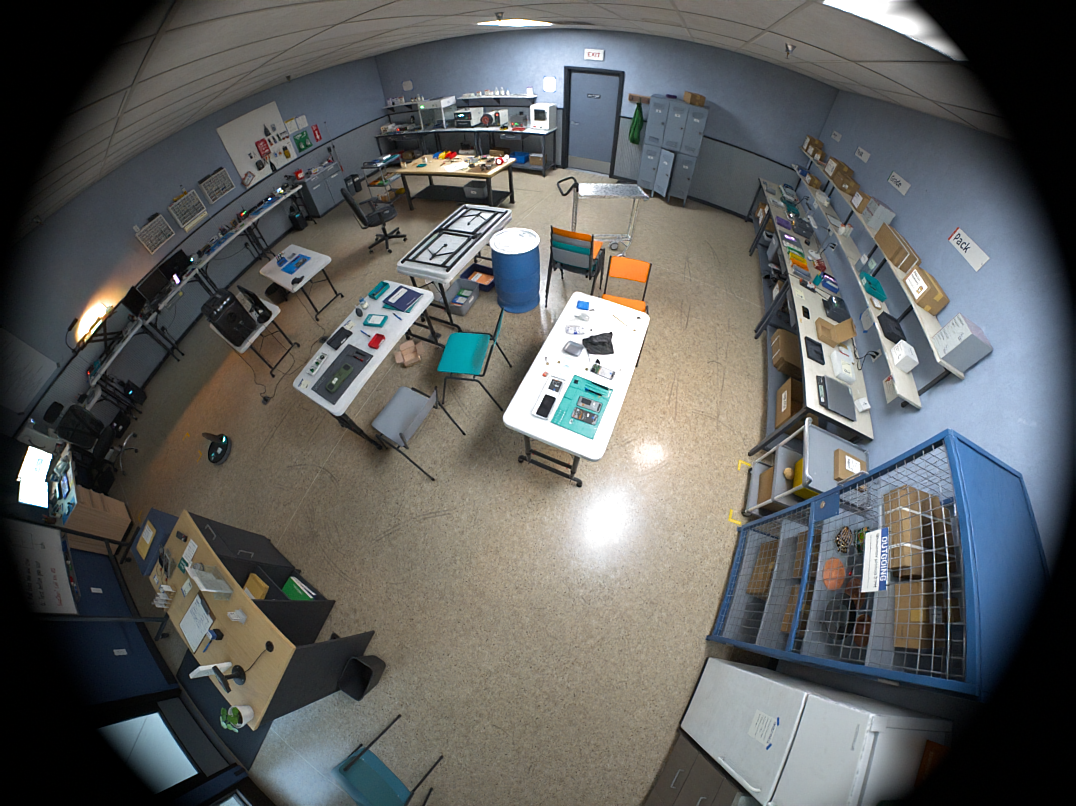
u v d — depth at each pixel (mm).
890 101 1263
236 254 4013
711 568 2000
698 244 4074
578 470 2455
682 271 3708
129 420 2696
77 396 1966
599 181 5158
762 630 1298
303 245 4513
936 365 1056
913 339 1282
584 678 1658
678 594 1927
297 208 4772
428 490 2386
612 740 1390
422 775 1227
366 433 2640
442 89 4680
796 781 488
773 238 3452
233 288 4099
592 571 2060
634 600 1933
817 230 2940
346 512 2273
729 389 2796
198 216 3035
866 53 600
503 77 4200
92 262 1785
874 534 819
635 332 2187
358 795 868
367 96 4695
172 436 2598
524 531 2224
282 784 998
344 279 3819
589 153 5120
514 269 2819
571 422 1841
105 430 2094
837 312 2019
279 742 1194
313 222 4986
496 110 4519
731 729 974
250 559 1495
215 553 1217
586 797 1150
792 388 2372
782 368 2577
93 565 1359
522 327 3210
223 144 2829
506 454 2535
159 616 1520
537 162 5181
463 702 1566
